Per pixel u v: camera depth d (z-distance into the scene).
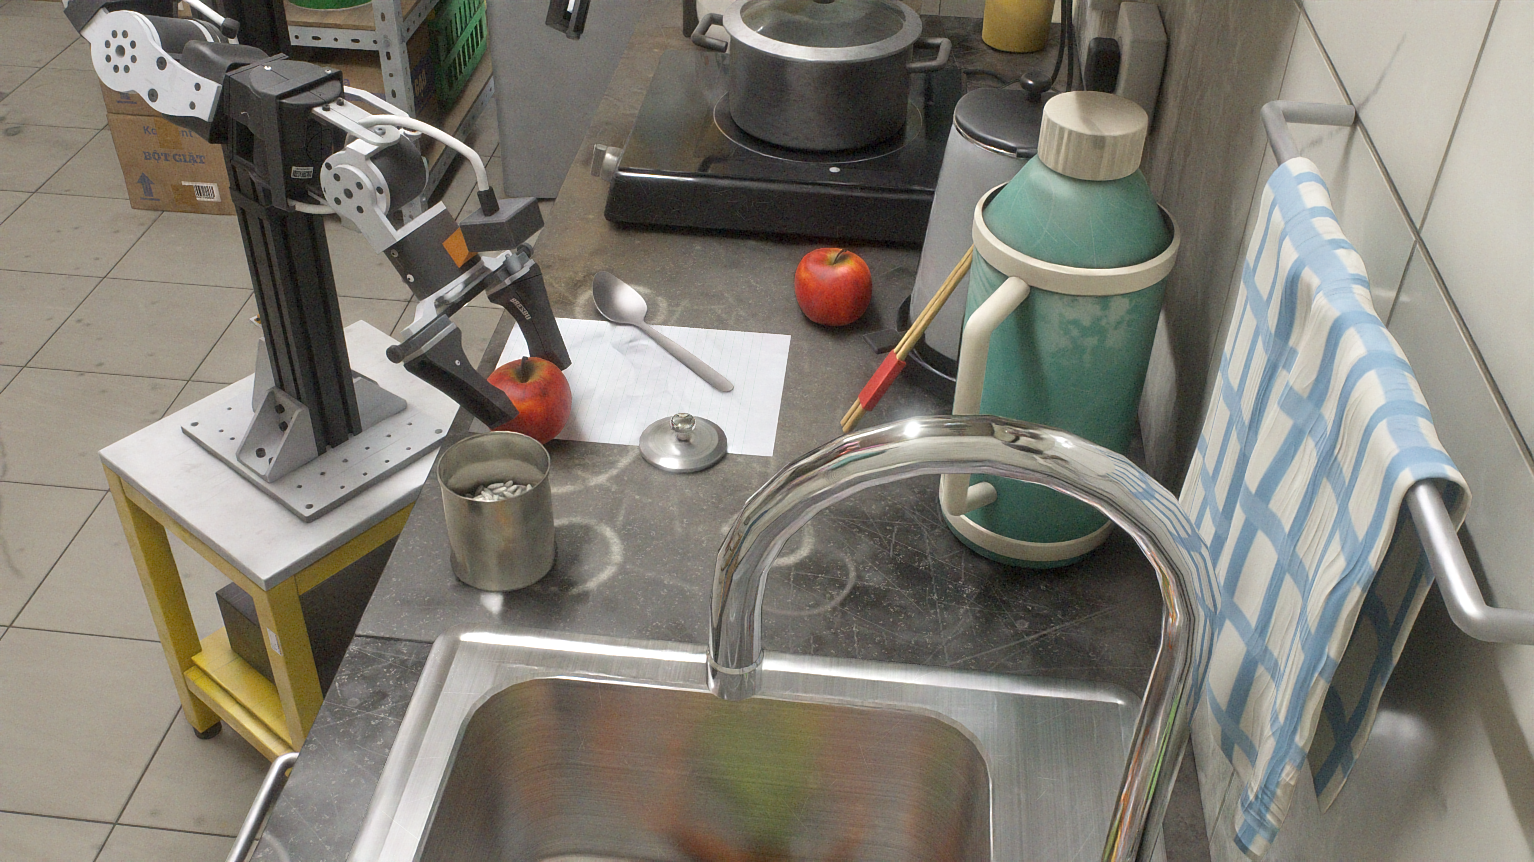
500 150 2.988
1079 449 0.540
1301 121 0.672
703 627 0.956
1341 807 0.614
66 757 1.857
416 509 1.044
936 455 0.540
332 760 0.861
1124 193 0.860
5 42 3.660
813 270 1.216
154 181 2.942
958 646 0.947
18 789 1.815
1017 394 0.921
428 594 0.975
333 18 2.694
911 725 0.908
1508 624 0.402
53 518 2.224
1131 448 1.120
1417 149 0.590
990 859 0.817
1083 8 1.713
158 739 1.885
